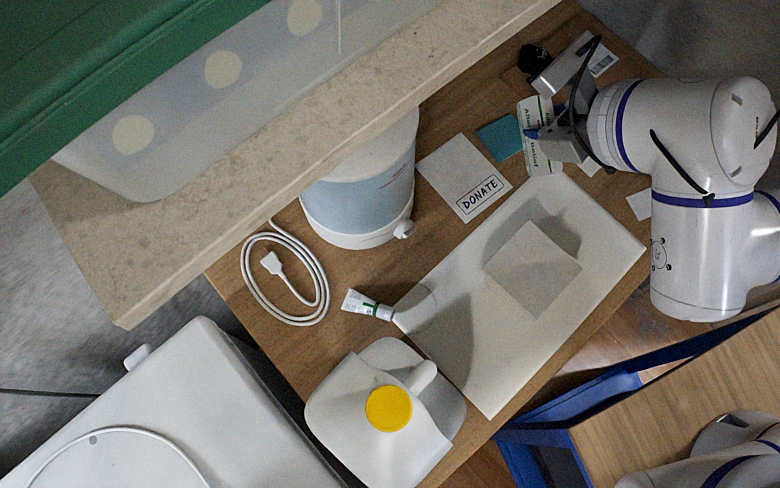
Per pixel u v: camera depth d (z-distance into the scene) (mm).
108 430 695
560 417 1364
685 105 442
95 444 693
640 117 486
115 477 678
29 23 168
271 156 290
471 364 780
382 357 660
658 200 491
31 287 618
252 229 292
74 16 168
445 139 907
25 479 673
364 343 792
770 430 609
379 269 831
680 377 757
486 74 953
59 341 749
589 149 563
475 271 828
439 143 905
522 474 1317
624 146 513
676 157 458
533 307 745
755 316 841
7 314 617
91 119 170
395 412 514
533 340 791
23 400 787
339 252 840
